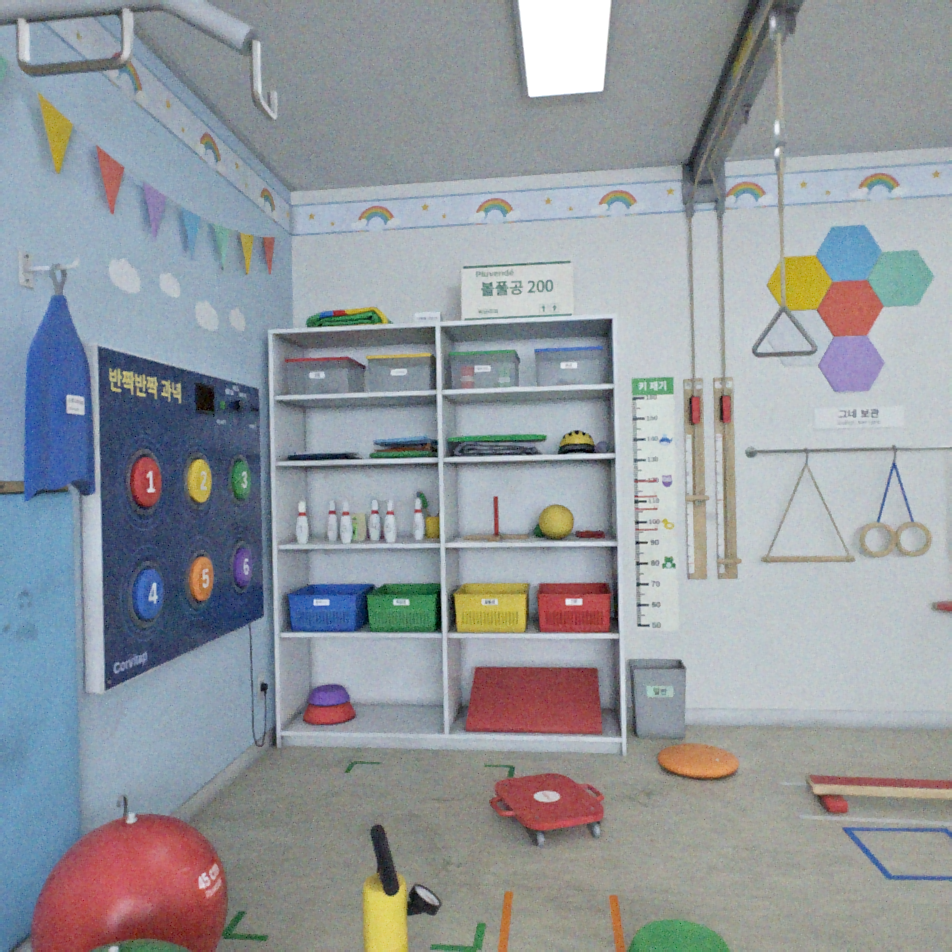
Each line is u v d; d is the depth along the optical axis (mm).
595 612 3453
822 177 3722
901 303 3667
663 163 3785
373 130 3379
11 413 1982
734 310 3773
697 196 3783
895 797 2816
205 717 2987
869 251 3685
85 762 2250
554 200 3878
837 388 3699
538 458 3457
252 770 3323
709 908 2202
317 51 2745
